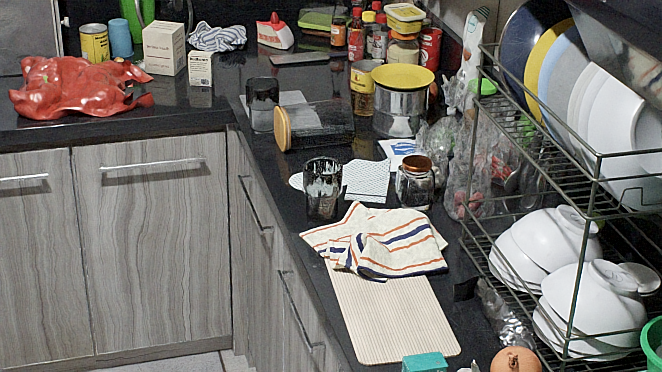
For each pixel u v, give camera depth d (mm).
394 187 2098
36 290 2552
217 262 2664
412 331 1651
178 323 2725
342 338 1636
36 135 2327
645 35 942
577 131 1453
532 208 2032
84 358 2743
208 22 2952
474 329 1665
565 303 1556
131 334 2700
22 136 2319
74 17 2834
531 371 1489
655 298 1757
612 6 991
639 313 1560
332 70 2671
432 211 2012
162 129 2409
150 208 2528
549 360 1597
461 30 2580
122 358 2779
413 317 1686
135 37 2801
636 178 1405
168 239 2587
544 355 1578
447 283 1785
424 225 1839
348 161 2200
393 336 1638
